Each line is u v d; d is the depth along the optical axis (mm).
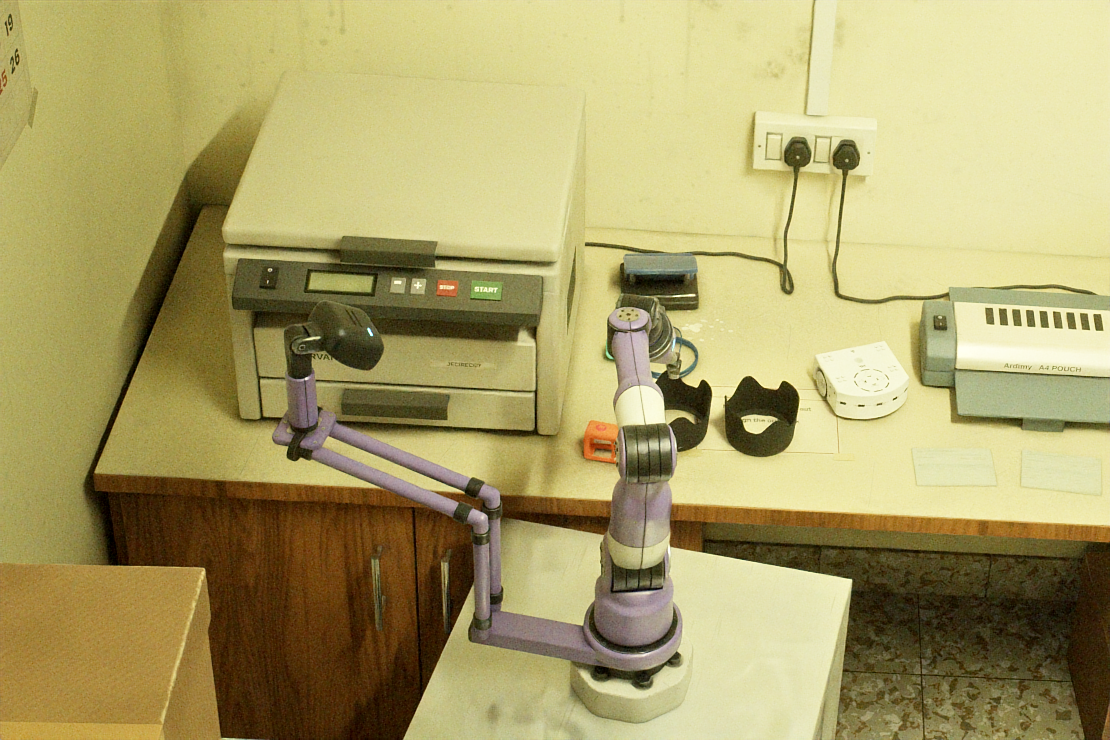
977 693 3735
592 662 2662
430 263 2824
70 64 2762
